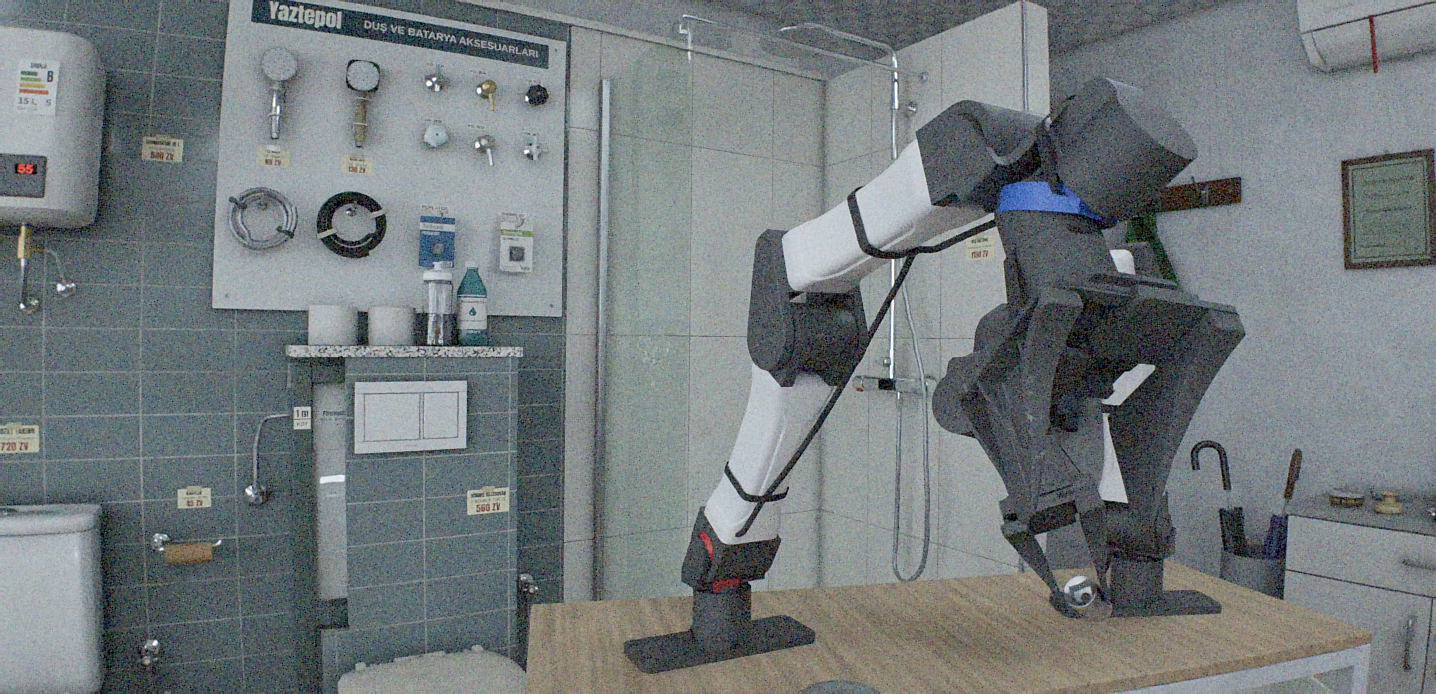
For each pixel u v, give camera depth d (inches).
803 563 104.98
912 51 92.82
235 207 68.07
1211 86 100.42
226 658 69.65
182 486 68.11
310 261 73.47
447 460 73.77
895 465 94.43
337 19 74.35
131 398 65.97
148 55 66.26
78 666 57.65
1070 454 118.56
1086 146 17.11
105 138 64.62
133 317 66.08
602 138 88.94
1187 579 42.40
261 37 70.77
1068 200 17.86
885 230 23.20
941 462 88.27
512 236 82.18
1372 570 70.65
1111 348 16.52
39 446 61.94
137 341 66.25
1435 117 78.28
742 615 32.48
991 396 16.81
